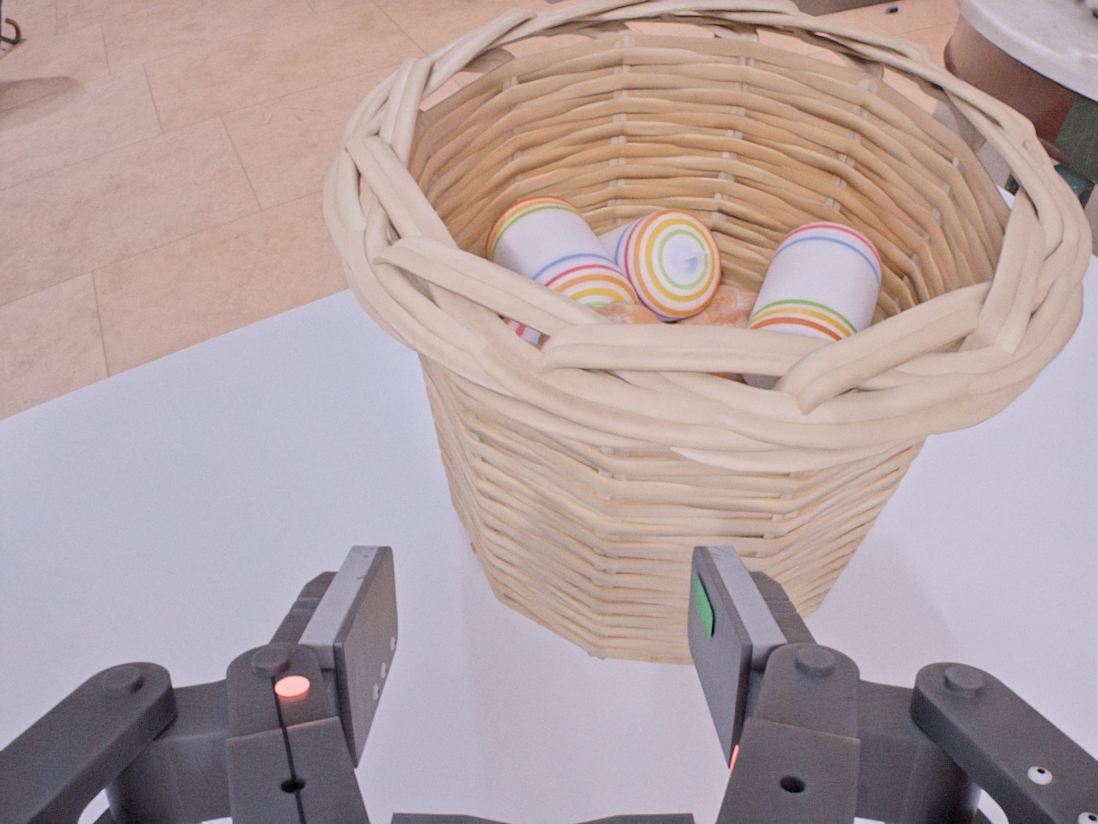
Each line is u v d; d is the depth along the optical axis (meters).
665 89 0.341
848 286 0.303
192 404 0.448
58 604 0.365
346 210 0.227
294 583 0.373
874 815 0.093
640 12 0.308
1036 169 0.227
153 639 0.354
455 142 0.303
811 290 0.299
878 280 0.321
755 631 0.108
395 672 0.344
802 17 0.297
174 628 0.358
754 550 0.252
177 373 0.464
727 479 0.221
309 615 0.120
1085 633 0.342
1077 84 0.589
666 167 0.373
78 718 0.084
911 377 0.180
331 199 0.233
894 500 0.395
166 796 0.091
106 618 0.361
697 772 0.313
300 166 2.065
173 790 0.091
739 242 0.398
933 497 0.395
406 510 0.398
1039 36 0.618
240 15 2.784
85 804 0.076
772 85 0.327
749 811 0.066
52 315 1.715
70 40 2.766
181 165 2.101
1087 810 0.068
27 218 1.979
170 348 1.630
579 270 0.301
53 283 1.791
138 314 1.704
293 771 0.071
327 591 0.120
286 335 0.483
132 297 1.743
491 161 0.330
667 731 0.324
